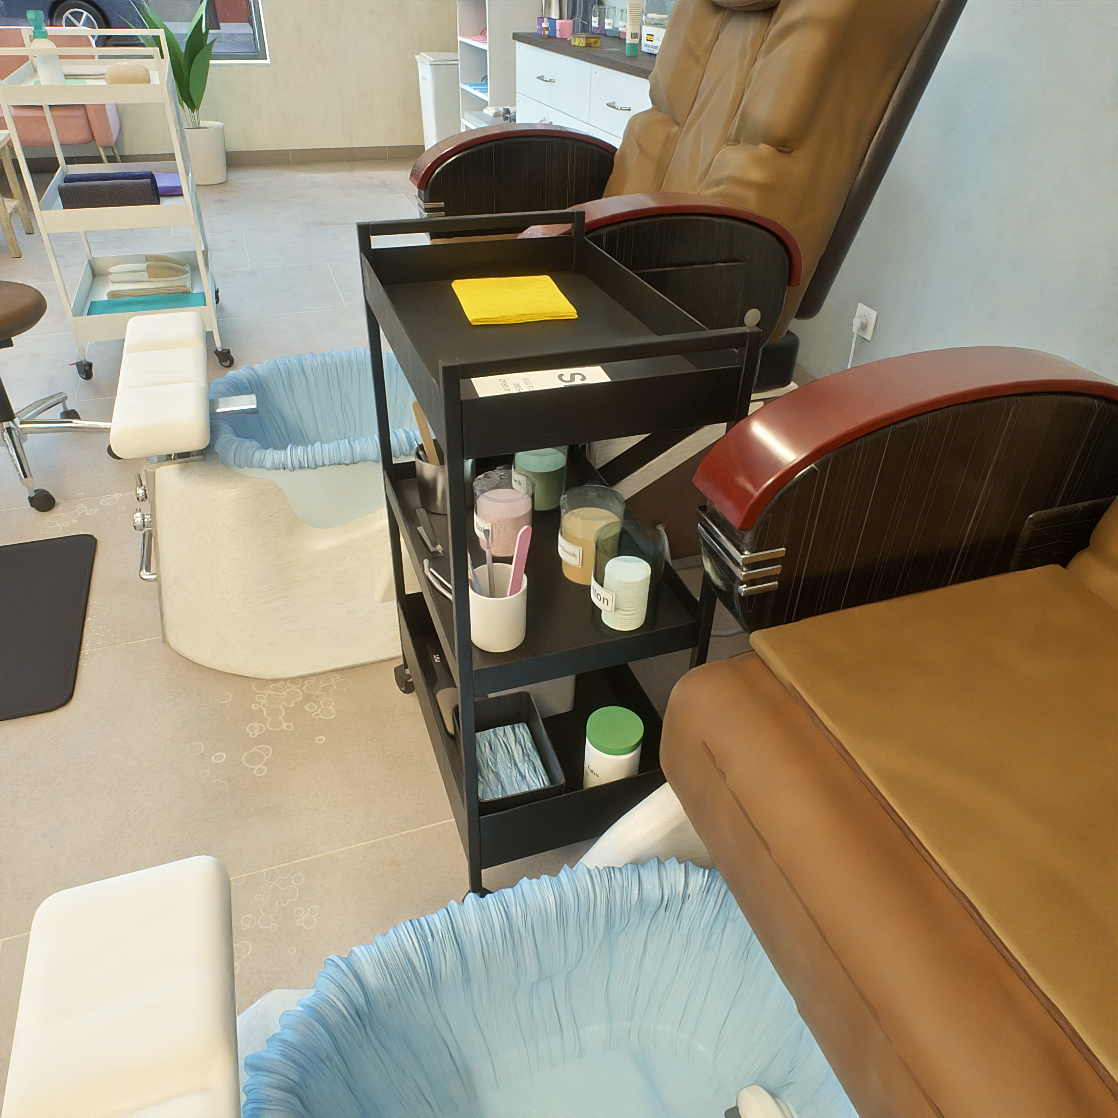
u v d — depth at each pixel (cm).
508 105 449.5
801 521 79.2
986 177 196.2
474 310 107.0
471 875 116.6
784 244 142.1
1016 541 92.1
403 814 138.9
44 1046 59.1
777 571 81.4
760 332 83.0
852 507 80.4
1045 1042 51.2
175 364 157.4
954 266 209.6
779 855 64.8
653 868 85.5
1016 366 81.9
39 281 350.2
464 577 87.5
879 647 79.0
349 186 505.1
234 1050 61.2
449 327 104.9
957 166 203.4
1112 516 86.7
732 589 82.9
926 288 219.5
